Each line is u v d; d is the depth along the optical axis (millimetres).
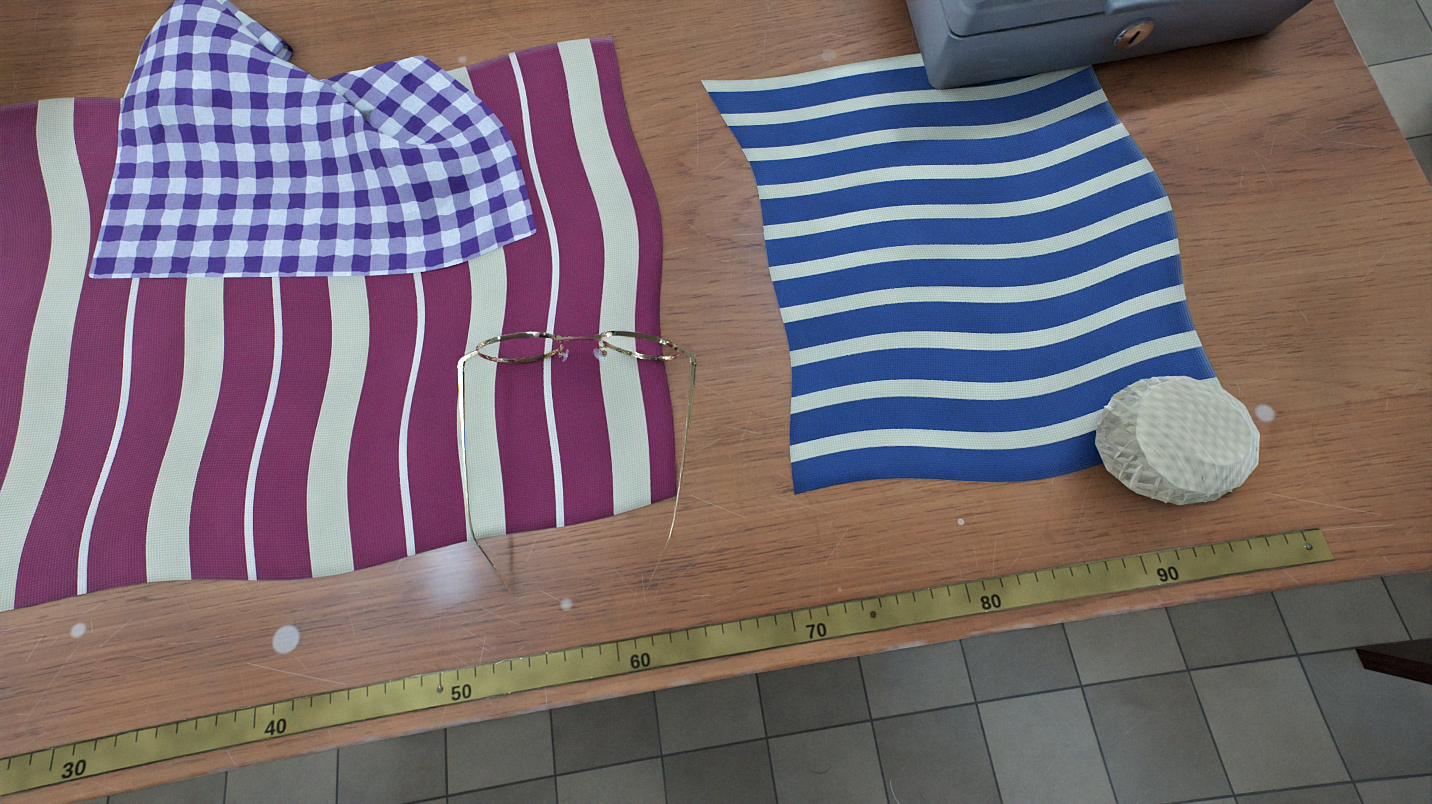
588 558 343
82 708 331
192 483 359
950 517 345
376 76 417
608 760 1101
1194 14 380
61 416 371
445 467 358
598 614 336
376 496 354
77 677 335
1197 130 404
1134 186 394
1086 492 346
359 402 369
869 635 330
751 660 328
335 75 431
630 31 435
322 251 394
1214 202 390
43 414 372
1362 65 412
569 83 424
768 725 1109
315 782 1104
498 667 328
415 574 343
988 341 370
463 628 335
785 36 431
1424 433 351
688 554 343
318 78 430
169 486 359
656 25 436
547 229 396
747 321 377
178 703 330
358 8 445
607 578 340
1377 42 1443
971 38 363
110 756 323
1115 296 375
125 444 366
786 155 406
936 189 397
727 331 376
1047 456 351
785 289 381
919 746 1096
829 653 328
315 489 356
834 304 378
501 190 403
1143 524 341
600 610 336
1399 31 1448
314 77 431
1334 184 391
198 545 349
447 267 391
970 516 344
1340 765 1079
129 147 414
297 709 326
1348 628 1132
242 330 383
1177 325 369
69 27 444
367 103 417
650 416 362
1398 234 382
